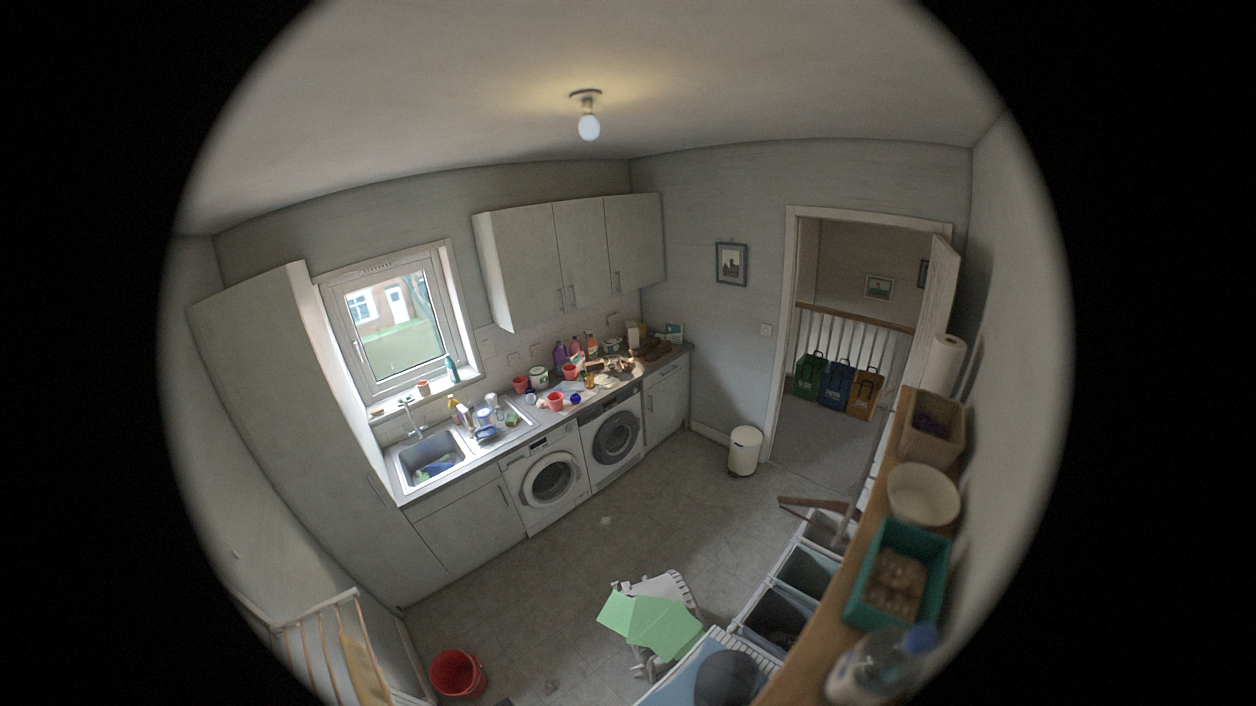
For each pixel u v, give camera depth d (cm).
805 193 166.9
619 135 149.4
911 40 30.4
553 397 211.7
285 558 76.9
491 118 90.0
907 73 44.4
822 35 39.7
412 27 30.6
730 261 222.0
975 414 57.7
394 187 151.7
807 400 330.2
